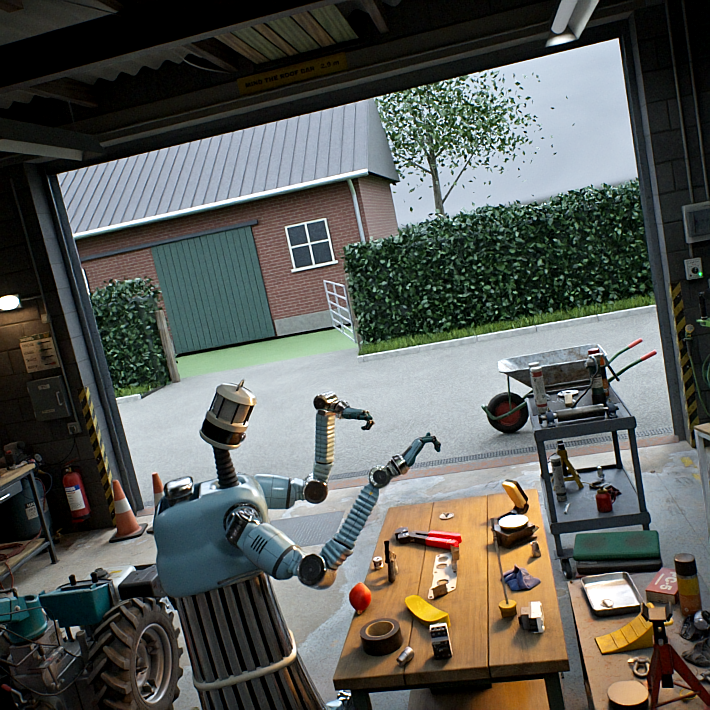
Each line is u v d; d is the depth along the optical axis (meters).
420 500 5.396
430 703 2.721
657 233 5.265
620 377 7.674
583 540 3.208
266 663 2.450
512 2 4.955
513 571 2.343
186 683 3.637
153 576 3.544
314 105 5.516
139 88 5.477
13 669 3.069
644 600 2.588
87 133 5.606
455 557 2.541
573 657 3.216
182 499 2.388
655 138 4.972
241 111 5.504
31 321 5.984
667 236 5.076
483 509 2.935
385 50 5.144
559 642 1.963
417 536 2.745
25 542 5.650
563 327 11.204
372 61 5.172
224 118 5.620
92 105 5.468
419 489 5.623
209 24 3.685
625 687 2.120
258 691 2.454
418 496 5.483
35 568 5.636
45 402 6.018
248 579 2.415
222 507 2.341
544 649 1.946
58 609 3.392
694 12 4.792
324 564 2.109
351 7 5.059
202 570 2.334
